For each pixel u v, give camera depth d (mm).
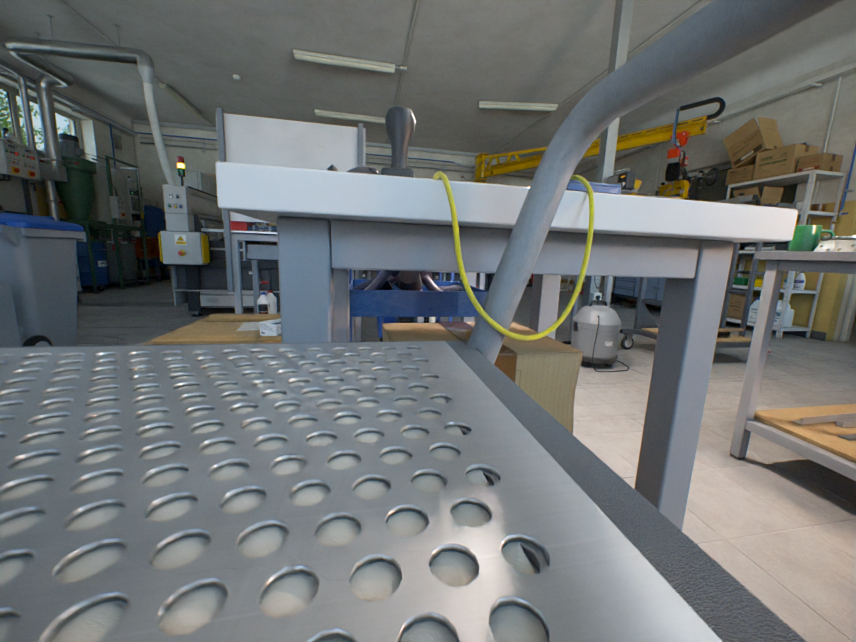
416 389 159
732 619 67
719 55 142
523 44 4106
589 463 115
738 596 71
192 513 79
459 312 822
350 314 773
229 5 3633
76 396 135
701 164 5384
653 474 412
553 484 93
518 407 156
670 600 63
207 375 163
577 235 326
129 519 76
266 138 2227
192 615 59
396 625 57
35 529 73
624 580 66
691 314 366
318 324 292
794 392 2293
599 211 292
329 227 282
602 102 200
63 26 4103
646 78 170
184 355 189
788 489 1292
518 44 4109
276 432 114
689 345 372
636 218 300
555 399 456
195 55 4624
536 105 5663
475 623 58
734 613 68
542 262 324
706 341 375
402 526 80
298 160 2285
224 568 66
